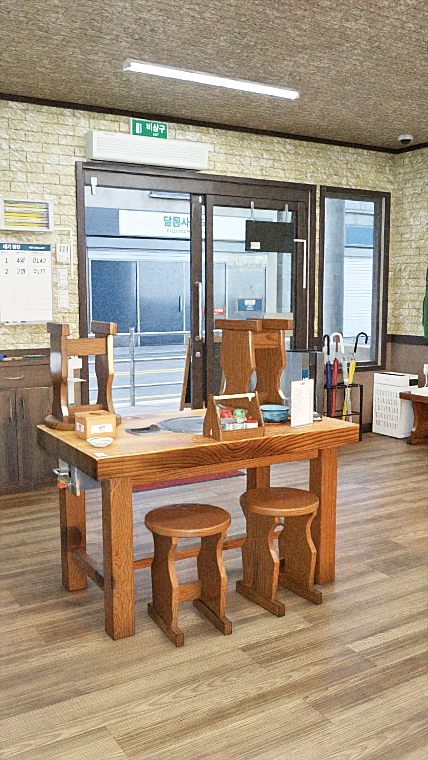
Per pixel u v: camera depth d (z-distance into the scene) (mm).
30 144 4625
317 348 6062
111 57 3818
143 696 2214
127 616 2587
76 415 2706
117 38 3532
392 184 6307
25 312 4721
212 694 2226
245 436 2702
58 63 3912
